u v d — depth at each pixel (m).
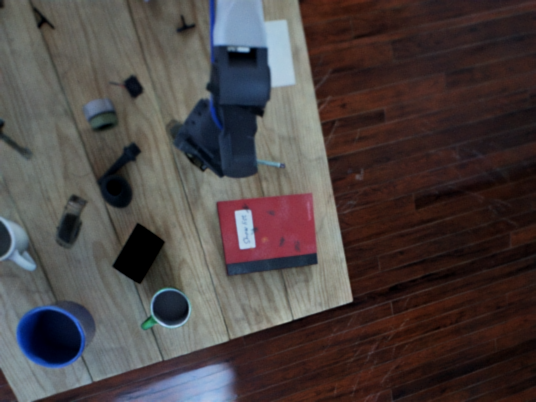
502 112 1.752
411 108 1.654
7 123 0.766
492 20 1.634
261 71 0.570
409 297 1.897
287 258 0.950
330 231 0.975
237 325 0.985
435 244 1.852
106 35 0.765
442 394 2.103
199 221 0.897
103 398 1.684
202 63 0.815
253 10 0.531
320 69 1.532
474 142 1.760
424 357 2.011
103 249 0.866
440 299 1.940
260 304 0.984
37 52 0.747
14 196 0.801
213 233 0.911
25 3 0.724
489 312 2.029
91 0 0.745
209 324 0.967
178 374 1.732
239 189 0.898
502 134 1.781
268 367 1.824
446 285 1.926
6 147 0.776
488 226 1.892
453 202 1.815
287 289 0.990
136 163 0.836
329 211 0.961
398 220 1.776
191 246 0.908
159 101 0.815
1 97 0.753
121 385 1.687
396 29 1.557
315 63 1.522
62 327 0.885
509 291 2.023
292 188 0.925
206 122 0.696
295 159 0.909
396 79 1.608
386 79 1.599
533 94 1.763
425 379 2.050
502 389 2.192
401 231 1.794
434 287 1.914
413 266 1.856
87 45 0.762
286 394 1.884
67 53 0.758
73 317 0.755
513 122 1.777
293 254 0.951
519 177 1.859
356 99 1.593
